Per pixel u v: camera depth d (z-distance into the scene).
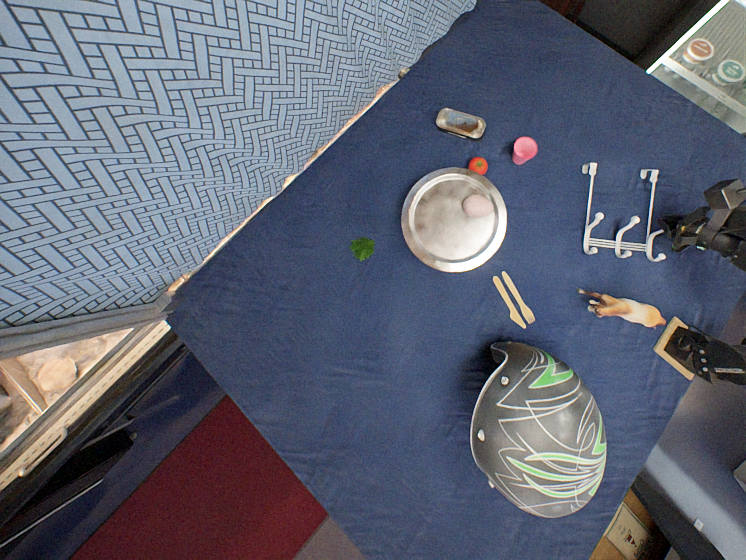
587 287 0.669
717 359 0.510
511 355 0.509
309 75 0.568
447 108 0.748
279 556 1.214
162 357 0.873
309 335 0.641
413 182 0.730
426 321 0.649
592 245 0.693
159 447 1.312
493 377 0.464
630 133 0.767
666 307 0.659
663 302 0.662
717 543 1.237
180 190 0.512
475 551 0.549
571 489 0.363
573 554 0.549
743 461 1.311
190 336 0.639
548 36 0.842
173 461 1.294
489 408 0.425
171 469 1.286
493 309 0.656
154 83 0.373
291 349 0.634
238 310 0.653
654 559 1.098
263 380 0.618
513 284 0.670
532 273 0.676
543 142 0.759
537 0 0.874
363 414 0.604
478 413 0.435
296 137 0.661
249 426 1.328
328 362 0.628
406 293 0.664
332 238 0.694
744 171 0.742
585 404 0.427
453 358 0.631
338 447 0.589
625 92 0.797
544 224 0.705
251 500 1.260
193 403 1.355
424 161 0.744
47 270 0.422
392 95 0.791
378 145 0.754
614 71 0.814
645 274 0.677
